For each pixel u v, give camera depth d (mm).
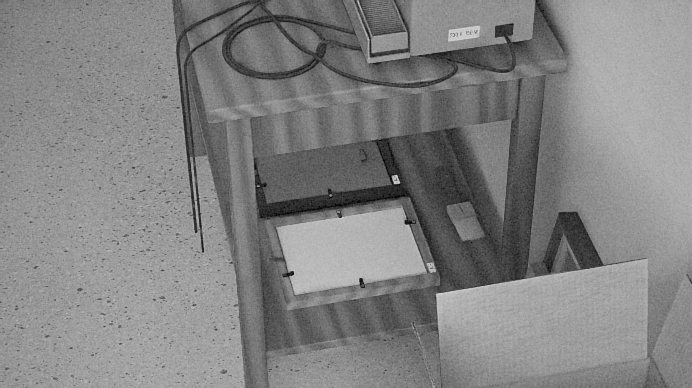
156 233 3279
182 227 3292
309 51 2427
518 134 2534
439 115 2483
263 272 2898
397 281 2847
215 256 3223
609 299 1995
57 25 3863
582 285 1978
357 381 2956
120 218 3316
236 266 2610
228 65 2418
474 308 1959
